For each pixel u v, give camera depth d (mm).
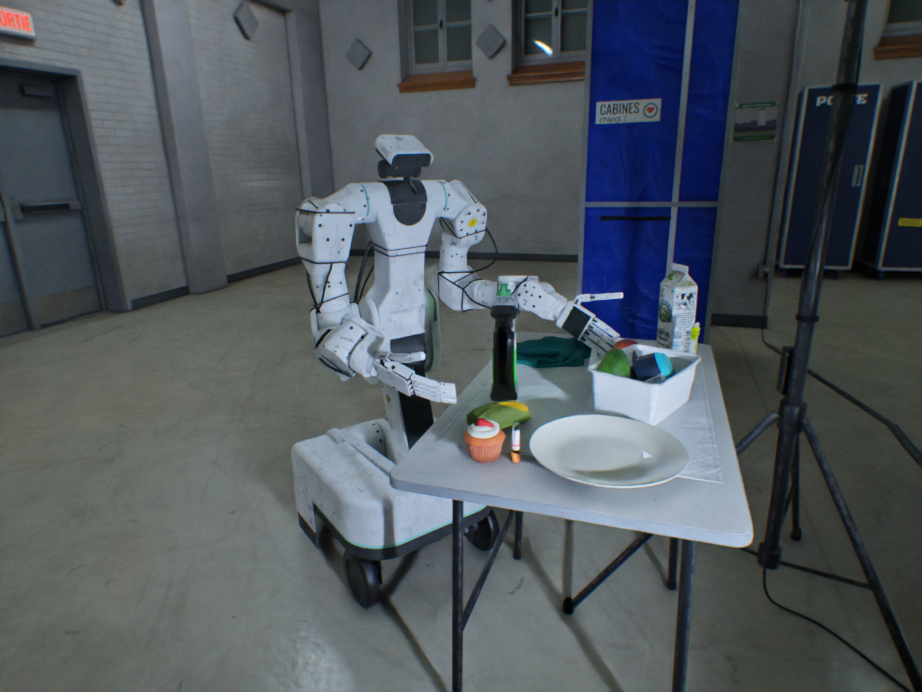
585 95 2846
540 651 1583
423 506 1690
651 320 3062
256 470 2577
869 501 2233
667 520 893
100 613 1759
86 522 2222
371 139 8239
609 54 2768
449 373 3725
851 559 1914
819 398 3198
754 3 3968
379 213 1508
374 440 2085
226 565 1960
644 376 1221
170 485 2471
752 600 1747
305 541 2076
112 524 2205
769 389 3340
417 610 1740
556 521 2156
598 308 3135
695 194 2821
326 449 1932
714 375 1488
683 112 2730
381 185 1517
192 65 5955
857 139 5770
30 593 1851
